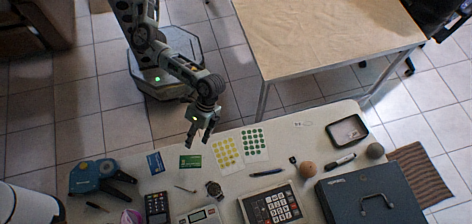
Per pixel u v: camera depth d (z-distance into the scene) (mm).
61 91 2098
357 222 956
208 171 1114
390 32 1406
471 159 1919
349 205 979
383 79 1709
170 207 1055
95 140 1941
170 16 2420
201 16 2425
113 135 1958
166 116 2024
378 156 1111
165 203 1035
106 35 2324
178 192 1078
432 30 1688
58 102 2059
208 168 1119
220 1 2501
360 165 1132
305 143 1168
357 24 1425
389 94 2126
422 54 2287
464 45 2331
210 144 1160
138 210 1048
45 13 1861
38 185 1808
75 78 2147
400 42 1381
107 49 2265
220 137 1174
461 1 1465
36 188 1800
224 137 1175
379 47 1366
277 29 1405
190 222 1013
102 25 2368
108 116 2018
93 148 1917
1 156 1884
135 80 1898
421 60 2262
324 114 1226
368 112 2060
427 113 2063
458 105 2094
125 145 1929
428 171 1874
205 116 915
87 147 1919
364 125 1179
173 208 1053
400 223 956
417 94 2129
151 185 1088
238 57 2250
